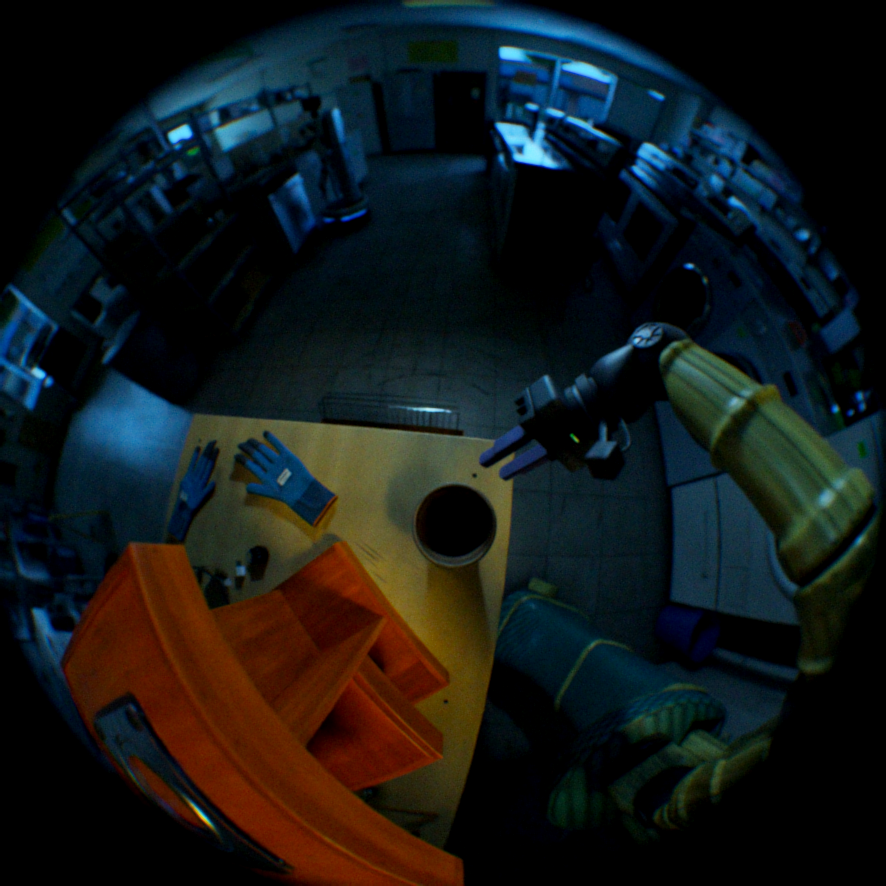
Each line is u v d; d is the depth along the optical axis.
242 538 0.423
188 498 0.435
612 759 0.173
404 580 0.396
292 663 0.257
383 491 0.442
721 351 0.762
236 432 0.493
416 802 0.238
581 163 0.974
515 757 0.805
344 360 1.563
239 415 1.494
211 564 0.406
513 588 1.132
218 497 0.449
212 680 0.072
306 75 1.524
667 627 0.887
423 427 1.071
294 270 1.956
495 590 0.384
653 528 1.157
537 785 0.581
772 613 0.360
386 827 0.053
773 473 0.067
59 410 1.610
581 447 0.250
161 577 0.086
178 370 1.402
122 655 0.059
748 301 0.552
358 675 0.190
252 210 1.325
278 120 2.430
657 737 0.170
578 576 1.123
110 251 0.590
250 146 1.168
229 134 2.342
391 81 1.752
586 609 1.065
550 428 0.240
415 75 1.646
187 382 1.517
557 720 0.869
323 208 1.942
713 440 0.111
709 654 0.644
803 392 0.355
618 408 0.198
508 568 1.164
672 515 1.167
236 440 0.487
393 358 1.545
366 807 0.062
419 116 2.469
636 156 1.552
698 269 0.792
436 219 2.109
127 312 1.051
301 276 1.909
